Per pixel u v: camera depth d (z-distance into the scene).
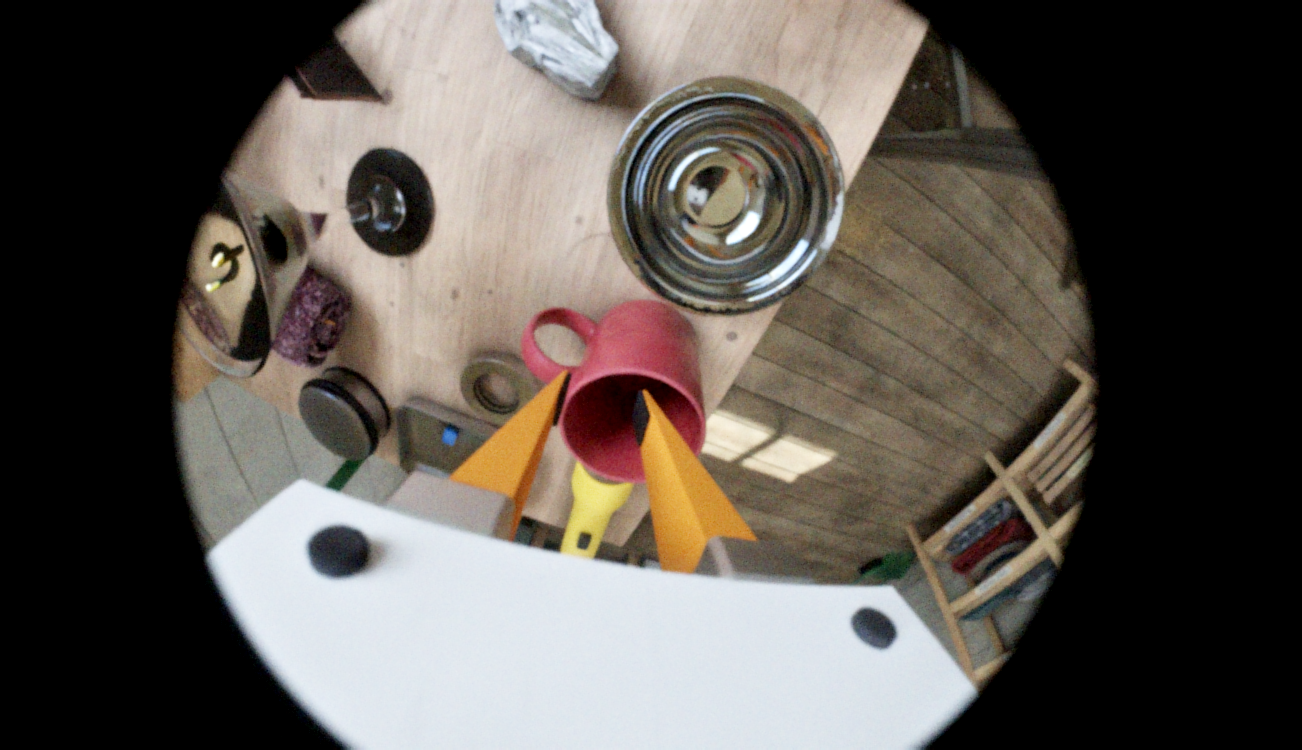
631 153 0.162
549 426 0.121
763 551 0.059
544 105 0.193
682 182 0.212
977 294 1.037
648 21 0.163
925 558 1.525
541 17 0.145
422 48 0.172
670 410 0.266
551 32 0.149
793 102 0.139
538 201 0.226
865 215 0.970
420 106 0.193
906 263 1.027
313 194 0.226
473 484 0.060
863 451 1.464
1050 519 1.188
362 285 0.269
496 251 0.247
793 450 1.491
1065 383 1.157
